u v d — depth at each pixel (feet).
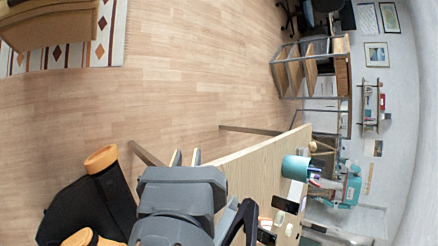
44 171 1.476
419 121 4.531
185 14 3.400
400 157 5.720
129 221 2.153
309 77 5.460
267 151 1.555
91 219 1.736
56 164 1.672
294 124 8.467
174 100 3.389
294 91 6.208
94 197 1.808
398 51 5.271
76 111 1.962
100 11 2.042
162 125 3.216
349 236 12.437
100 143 2.310
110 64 2.348
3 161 0.728
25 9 0.462
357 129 8.025
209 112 4.114
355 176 6.156
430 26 2.064
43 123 1.485
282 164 1.820
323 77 7.997
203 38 3.835
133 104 2.748
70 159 1.884
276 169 1.735
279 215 1.829
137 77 2.766
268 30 6.125
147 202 0.493
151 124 3.038
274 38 6.509
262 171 1.510
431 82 2.913
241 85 4.978
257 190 1.468
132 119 2.749
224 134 4.542
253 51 5.381
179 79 3.444
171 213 0.440
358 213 7.218
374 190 7.084
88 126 2.139
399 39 5.045
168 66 3.228
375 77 6.796
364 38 6.938
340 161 7.118
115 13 2.265
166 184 0.568
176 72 3.377
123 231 2.062
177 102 3.445
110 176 1.911
